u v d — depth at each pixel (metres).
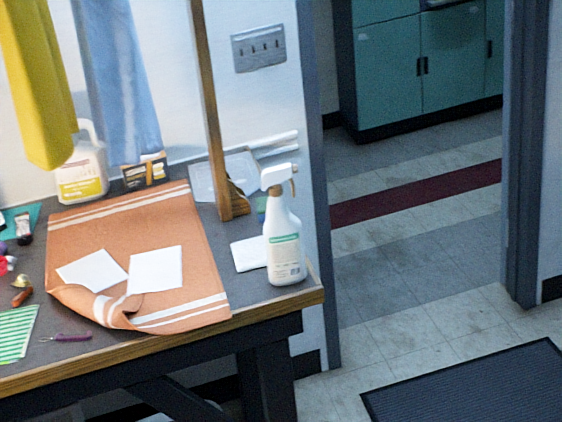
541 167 3.159
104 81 1.852
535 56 2.958
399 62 5.113
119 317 1.840
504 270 3.565
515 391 2.985
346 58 5.212
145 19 2.568
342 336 3.489
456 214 4.272
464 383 3.073
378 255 4.038
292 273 1.915
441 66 5.198
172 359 1.936
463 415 2.921
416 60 5.136
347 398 3.126
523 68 3.048
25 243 2.388
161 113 2.702
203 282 2.009
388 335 3.438
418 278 3.789
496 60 5.279
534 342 3.216
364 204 4.561
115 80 1.869
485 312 3.462
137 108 1.913
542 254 3.345
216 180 2.232
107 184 2.611
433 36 5.101
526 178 3.187
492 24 5.170
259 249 2.091
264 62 2.716
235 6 2.623
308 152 2.894
